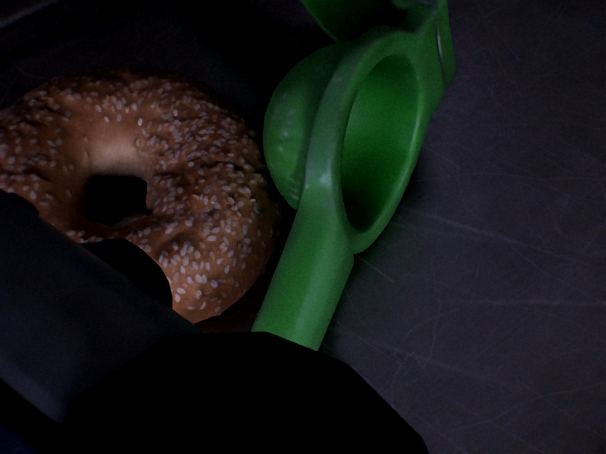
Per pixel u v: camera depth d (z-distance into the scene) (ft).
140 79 1.035
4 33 1.151
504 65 1.222
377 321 0.989
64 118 1.003
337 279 0.896
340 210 0.918
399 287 1.015
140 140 1.016
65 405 0.167
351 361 0.960
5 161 0.957
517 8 1.290
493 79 1.206
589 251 1.059
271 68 1.191
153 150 1.009
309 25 1.241
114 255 0.374
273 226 0.981
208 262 0.930
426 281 1.022
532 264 1.043
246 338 0.175
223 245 0.937
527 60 1.231
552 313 1.008
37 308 0.178
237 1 1.260
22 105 1.012
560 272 1.040
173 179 0.974
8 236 0.189
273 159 0.959
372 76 1.041
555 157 1.136
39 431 0.165
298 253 0.889
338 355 0.963
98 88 1.026
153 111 1.018
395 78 1.033
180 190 0.962
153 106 1.018
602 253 1.058
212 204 0.953
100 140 1.013
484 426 0.927
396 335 0.981
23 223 0.197
